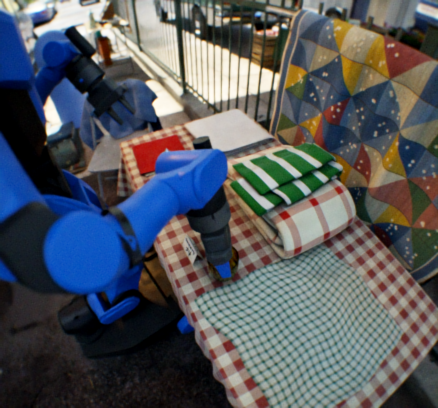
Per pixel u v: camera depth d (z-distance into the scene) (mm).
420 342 494
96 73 539
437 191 549
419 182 598
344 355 496
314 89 830
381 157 686
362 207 786
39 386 943
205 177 366
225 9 3573
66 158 1942
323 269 642
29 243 172
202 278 628
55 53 460
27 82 298
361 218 816
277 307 579
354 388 444
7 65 249
